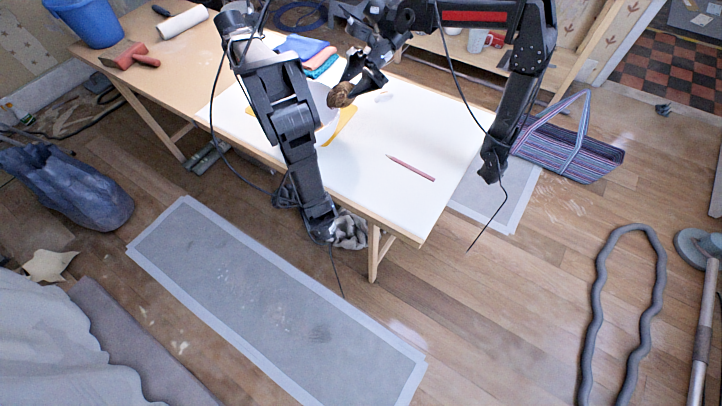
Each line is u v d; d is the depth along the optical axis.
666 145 1.815
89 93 2.290
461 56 2.011
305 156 0.514
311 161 0.529
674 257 1.455
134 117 2.125
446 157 0.885
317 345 1.315
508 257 1.491
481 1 0.517
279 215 1.664
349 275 1.476
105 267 1.545
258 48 0.475
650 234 1.493
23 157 1.370
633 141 1.840
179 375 1.232
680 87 2.077
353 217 1.495
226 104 1.043
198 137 1.996
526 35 0.499
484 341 1.301
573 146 1.564
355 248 1.520
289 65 0.414
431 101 1.010
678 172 1.710
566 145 1.581
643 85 2.099
